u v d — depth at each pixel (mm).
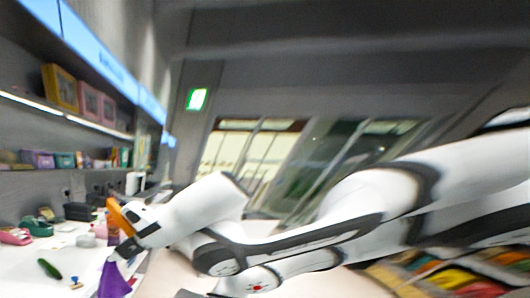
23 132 911
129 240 381
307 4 2255
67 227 1152
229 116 3085
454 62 2185
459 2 2023
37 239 980
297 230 274
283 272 440
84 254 936
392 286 2134
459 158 219
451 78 2263
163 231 331
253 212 1904
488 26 2074
